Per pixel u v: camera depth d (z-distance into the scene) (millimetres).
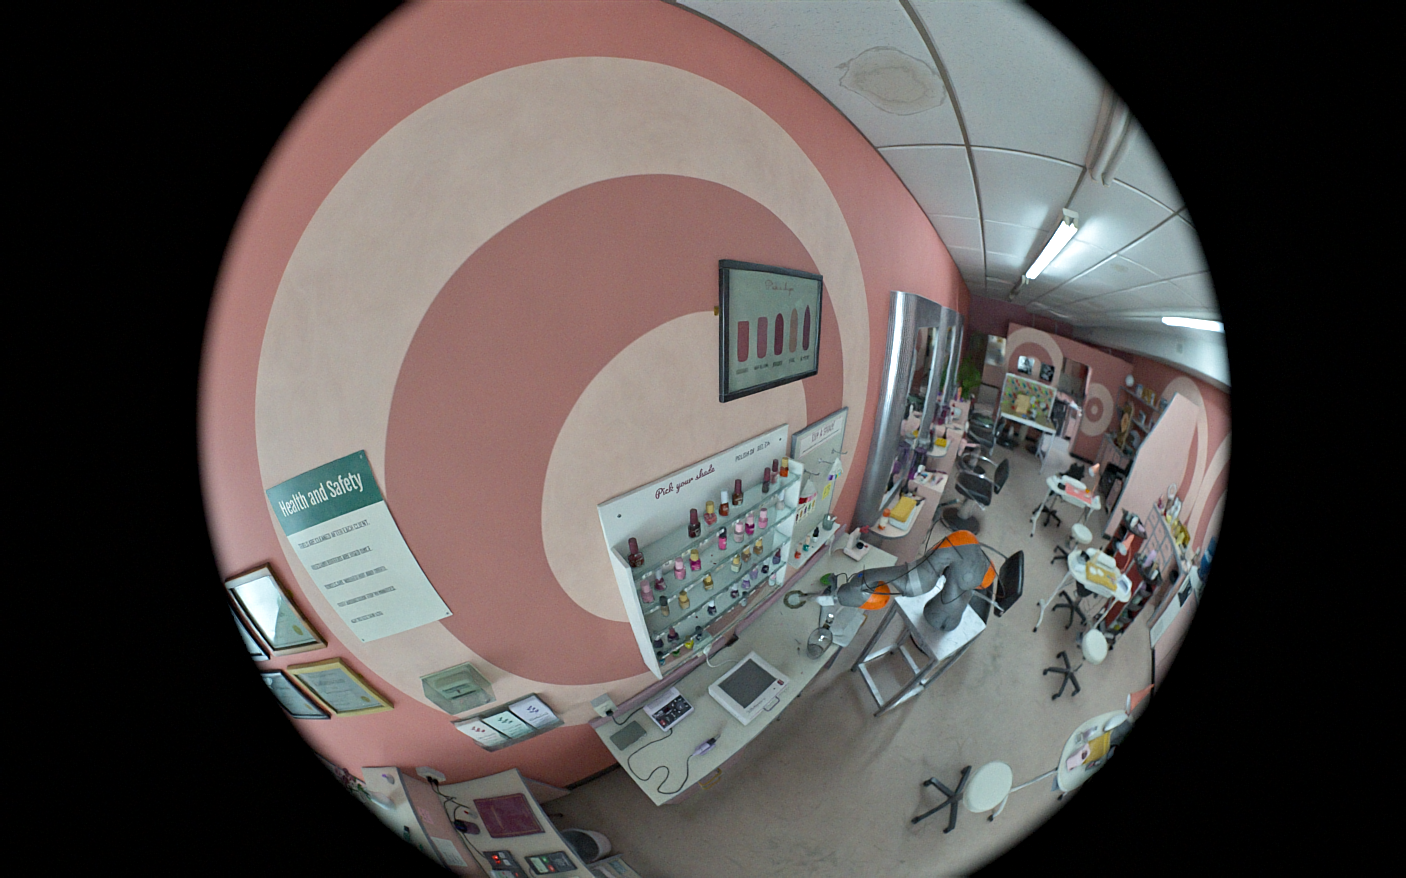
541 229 401
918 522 2310
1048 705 651
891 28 257
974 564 747
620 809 752
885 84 529
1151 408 1516
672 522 772
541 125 319
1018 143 480
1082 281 1534
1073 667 701
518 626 539
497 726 485
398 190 210
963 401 4328
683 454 757
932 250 2129
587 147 389
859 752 1055
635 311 569
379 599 296
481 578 465
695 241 608
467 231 321
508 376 441
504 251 374
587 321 510
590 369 541
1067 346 3649
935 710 1160
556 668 636
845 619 1278
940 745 892
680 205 555
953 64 289
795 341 936
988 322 6468
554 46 236
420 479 362
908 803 581
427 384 347
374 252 222
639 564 655
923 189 1349
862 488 1910
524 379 461
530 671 577
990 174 830
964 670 1360
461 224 310
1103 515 2141
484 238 344
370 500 292
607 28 265
